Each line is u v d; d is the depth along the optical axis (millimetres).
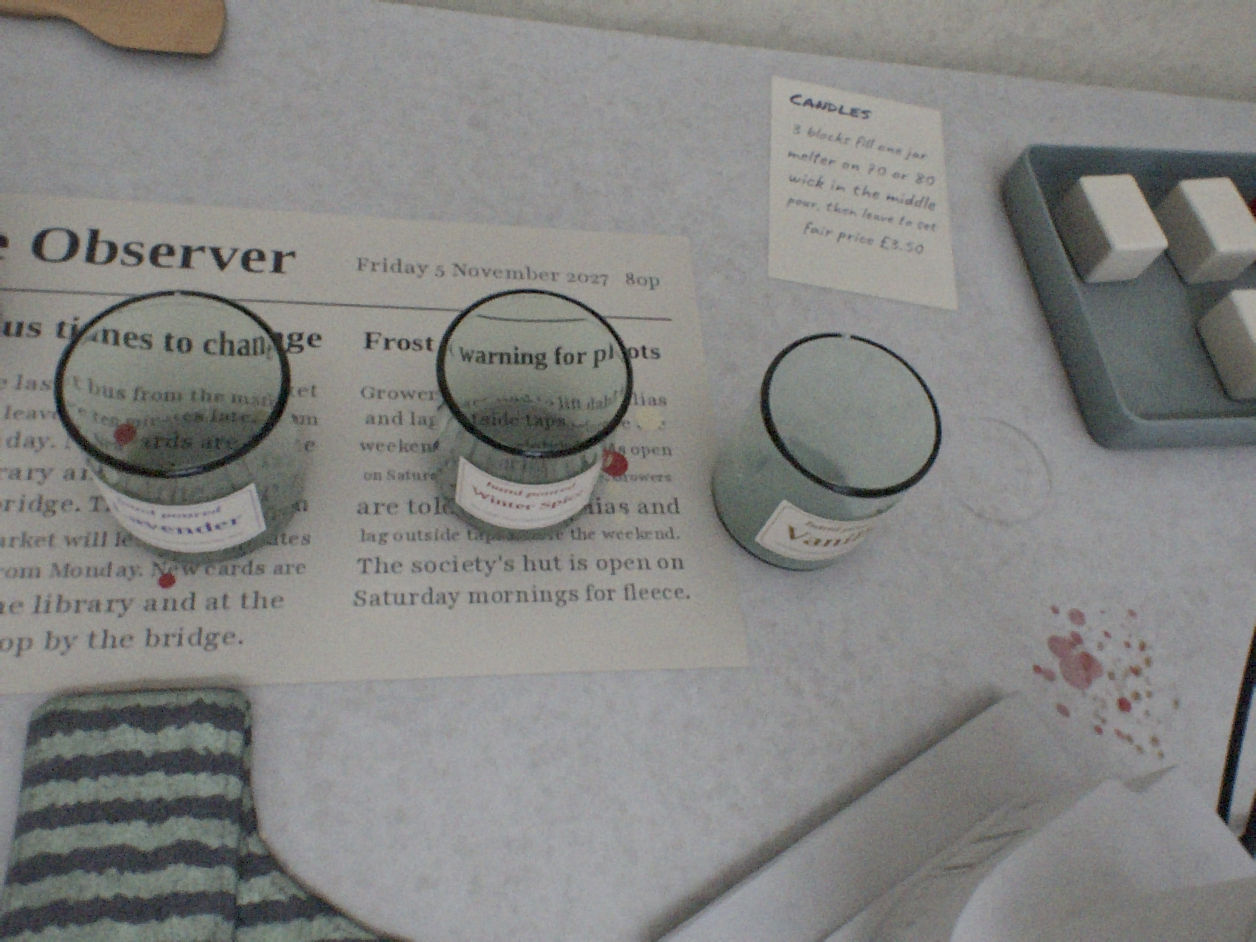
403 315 494
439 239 519
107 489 372
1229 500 540
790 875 395
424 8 592
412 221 521
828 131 609
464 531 449
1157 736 469
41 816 356
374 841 386
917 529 495
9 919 341
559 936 384
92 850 354
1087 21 660
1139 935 276
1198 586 511
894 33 657
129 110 519
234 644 409
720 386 512
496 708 417
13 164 491
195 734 372
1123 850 346
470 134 555
